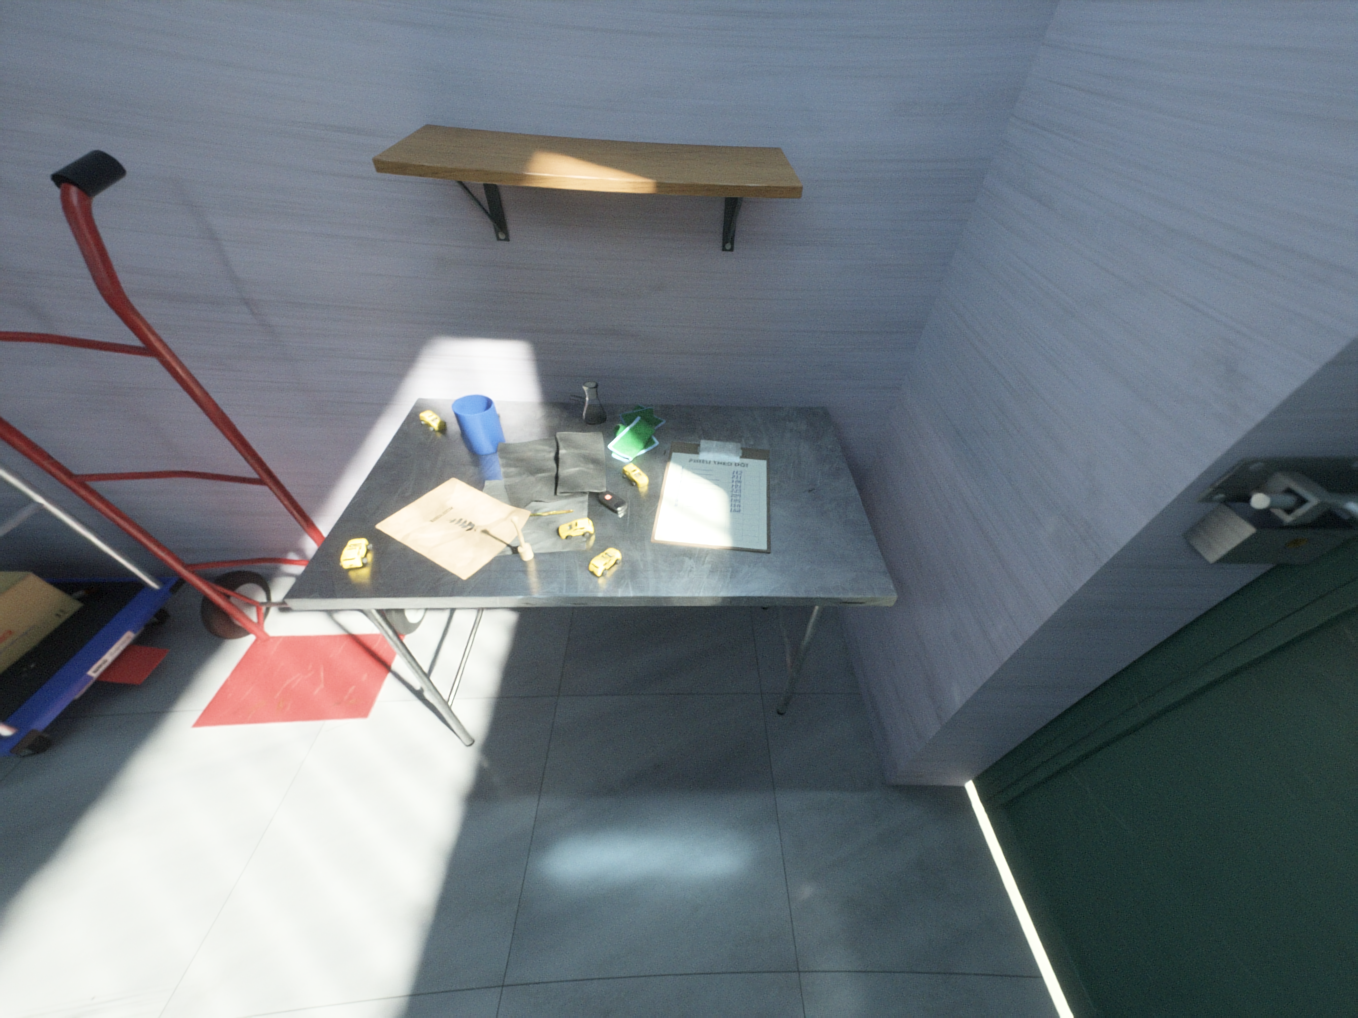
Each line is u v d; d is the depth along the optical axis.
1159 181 0.644
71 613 1.457
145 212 0.996
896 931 1.152
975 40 0.846
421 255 1.034
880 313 1.136
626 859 1.216
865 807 1.312
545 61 0.843
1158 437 0.624
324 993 1.070
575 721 1.433
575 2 0.801
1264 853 0.751
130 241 1.030
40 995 1.087
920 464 1.167
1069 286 0.761
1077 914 1.058
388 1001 1.061
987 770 1.283
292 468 1.414
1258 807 0.753
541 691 1.491
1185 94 0.626
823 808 1.305
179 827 1.259
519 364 1.200
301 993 1.071
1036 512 0.808
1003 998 1.096
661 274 1.063
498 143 0.842
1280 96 0.540
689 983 1.081
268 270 1.058
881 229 1.018
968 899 1.198
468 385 1.238
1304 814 0.708
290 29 0.828
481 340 1.158
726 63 0.847
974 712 1.031
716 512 0.996
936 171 0.958
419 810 1.278
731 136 0.909
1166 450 0.615
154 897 1.175
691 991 1.074
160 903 1.168
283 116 0.895
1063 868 1.085
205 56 0.852
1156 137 0.653
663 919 1.146
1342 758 0.672
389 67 0.850
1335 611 0.658
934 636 1.104
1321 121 0.509
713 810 1.291
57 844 1.244
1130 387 0.660
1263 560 0.618
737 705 1.480
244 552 1.652
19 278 1.083
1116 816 0.959
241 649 1.565
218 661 1.538
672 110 0.884
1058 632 0.814
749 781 1.341
